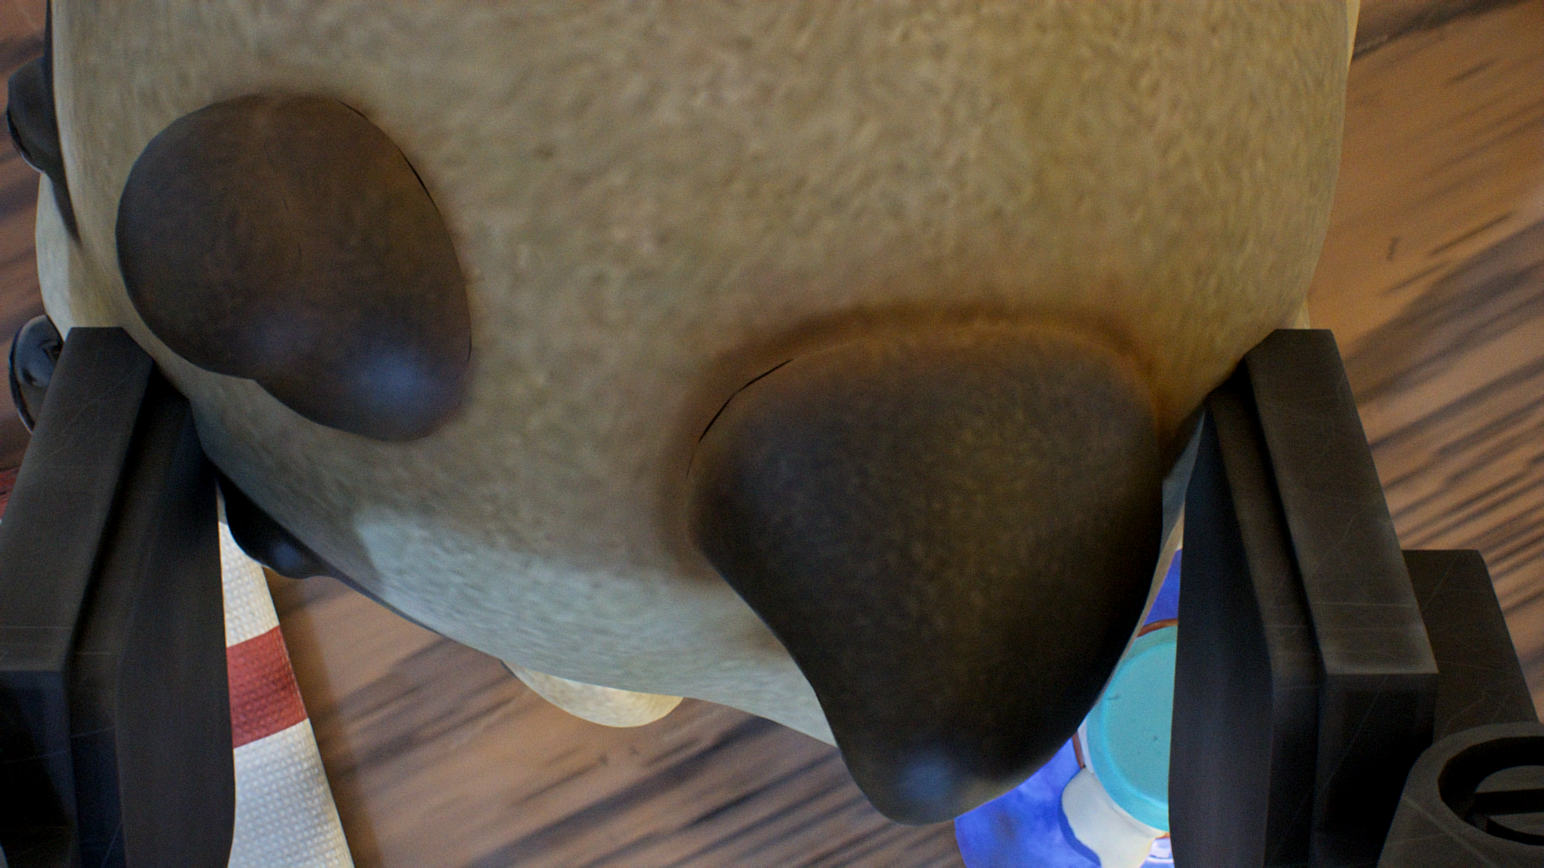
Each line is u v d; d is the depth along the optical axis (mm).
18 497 193
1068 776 443
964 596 188
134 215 189
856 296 189
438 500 197
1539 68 534
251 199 186
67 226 219
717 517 192
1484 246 534
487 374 191
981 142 188
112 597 186
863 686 188
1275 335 210
